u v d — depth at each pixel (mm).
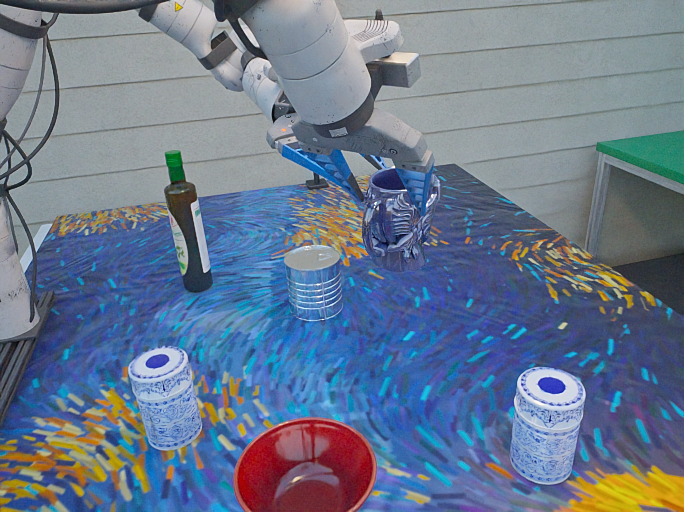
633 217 2312
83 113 1595
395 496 674
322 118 486
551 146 2057
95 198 1704
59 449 772
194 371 913
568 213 2217
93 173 1670
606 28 1914
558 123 2028
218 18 378
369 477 605
